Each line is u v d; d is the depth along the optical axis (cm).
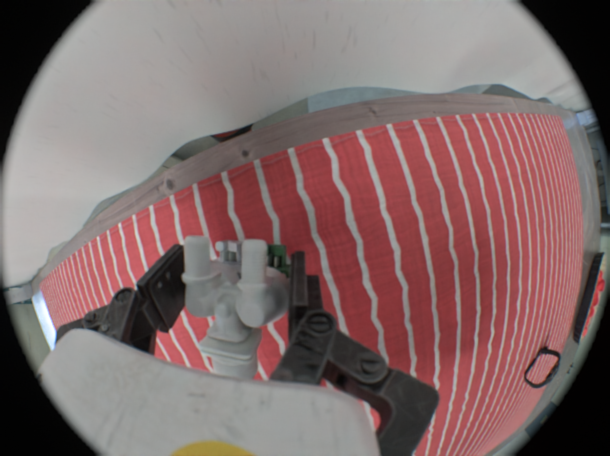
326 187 13.6
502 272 13.3
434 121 13.2
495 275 13.3
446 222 13.4
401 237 13.6
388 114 13.4
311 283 8.8
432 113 13.3
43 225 8.2
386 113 13.5
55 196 7.9
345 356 5.4
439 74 10.3
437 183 13.4
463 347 13.6
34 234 7.5
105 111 6.0
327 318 6.5
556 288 12.8
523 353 13.2
